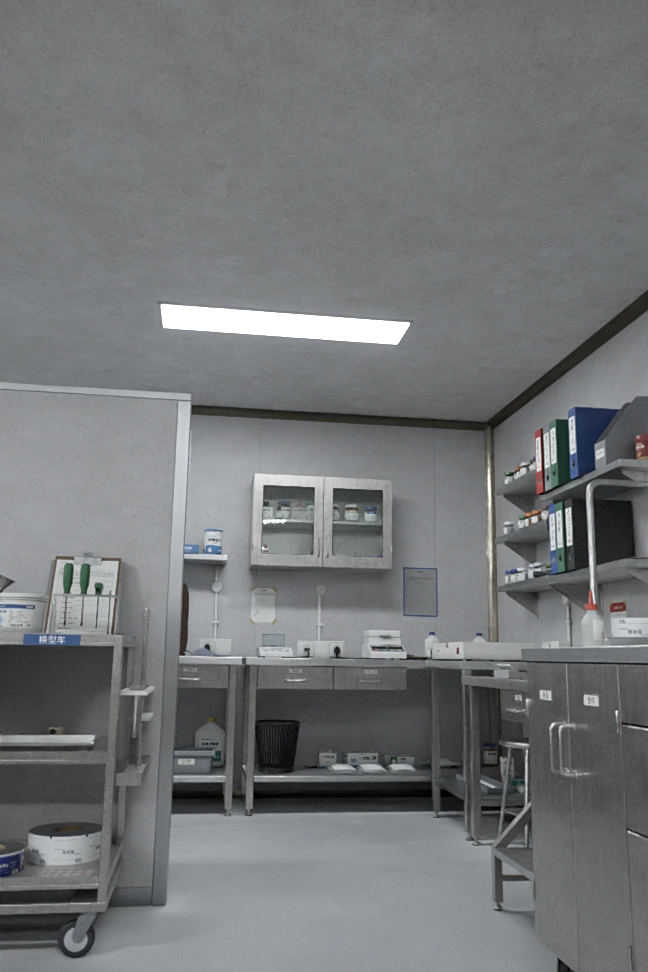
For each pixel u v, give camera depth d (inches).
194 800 189.00
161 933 98.57
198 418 209.76
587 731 74.38
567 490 148.09
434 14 81.09
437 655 175.99
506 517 206.51
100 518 117.79
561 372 177.25
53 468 118.16
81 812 110.12
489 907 111.06
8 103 95.27
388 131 99.08
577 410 144.07
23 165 107.28
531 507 188.85
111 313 153.23
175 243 126.80
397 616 207.53
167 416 122.02
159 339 165.44
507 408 206.15
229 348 169.64
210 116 96.88
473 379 185.96
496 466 215.32
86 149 103.63
